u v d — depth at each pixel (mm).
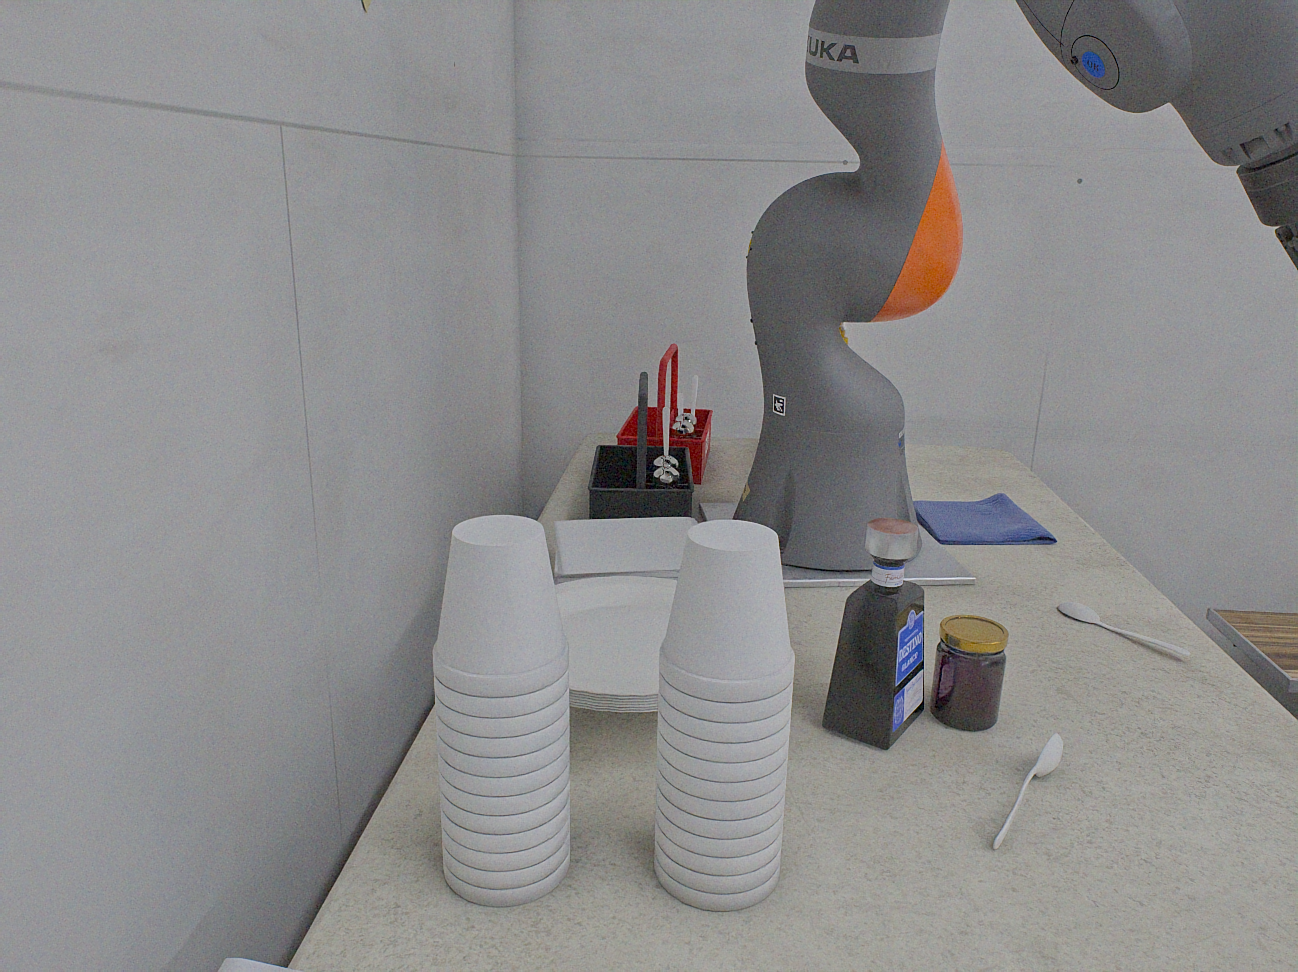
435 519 1337
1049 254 1738
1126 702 877
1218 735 827
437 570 1357
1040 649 975
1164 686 907
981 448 1729
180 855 713
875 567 787
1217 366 1773
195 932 739
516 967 568
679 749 593
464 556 564
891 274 1075
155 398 657
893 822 704
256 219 789
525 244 1803
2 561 521
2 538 520
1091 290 1751
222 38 725
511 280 1759
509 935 592
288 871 903
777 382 1145
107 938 628
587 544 1075
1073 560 1212
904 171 1030
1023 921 612
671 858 619
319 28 894
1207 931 606
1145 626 1032
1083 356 1786
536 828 606
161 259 657
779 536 1178
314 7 882
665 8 1669
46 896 568
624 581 934
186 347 693
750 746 581
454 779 596
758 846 607
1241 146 680
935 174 1042
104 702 615
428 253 1255
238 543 781
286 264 847
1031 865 663
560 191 1771
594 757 777
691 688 575
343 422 991
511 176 1724
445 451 1373
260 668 829
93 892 612
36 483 545
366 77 1015
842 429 1121
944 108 1681
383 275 1091
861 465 1132
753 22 1665
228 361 753
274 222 821
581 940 589
